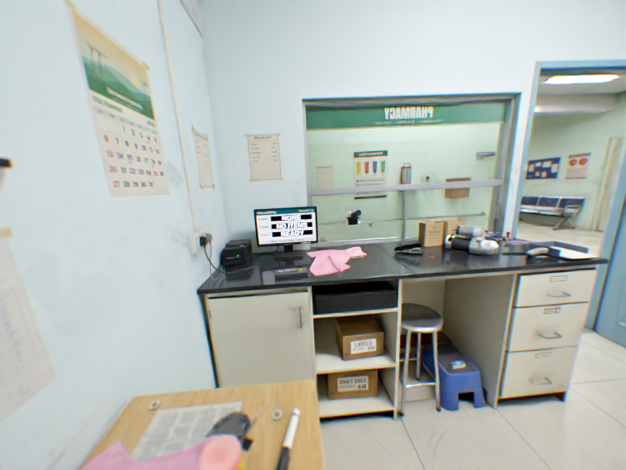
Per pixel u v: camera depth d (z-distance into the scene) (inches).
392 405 53.50
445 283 70.31
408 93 59.23
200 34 52.66
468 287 60.84
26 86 17.01
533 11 57.02
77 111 21.01
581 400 56.19
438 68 58.42
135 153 28.45
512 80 60.18
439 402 55.10
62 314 18.56
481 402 55.76
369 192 67.25
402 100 61.14
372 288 47.30
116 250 24.53
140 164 29.26
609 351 70.99
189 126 44.22
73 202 20.09
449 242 57.11
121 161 26.03
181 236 38.51
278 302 44.71
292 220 58.49
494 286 52.65
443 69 58.54
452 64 58.43
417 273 44.77
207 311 44.96
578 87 177.86
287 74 56.50
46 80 18.46
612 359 67.92
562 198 237.38
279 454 18.48
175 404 23.35
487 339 55.62
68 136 20.01
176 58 40.69
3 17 15.85
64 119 19.75
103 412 21.70
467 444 48.20
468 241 54.37
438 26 56.39
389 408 53.05
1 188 15.19
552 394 58.14
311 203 66.84
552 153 246.91
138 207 28.40
